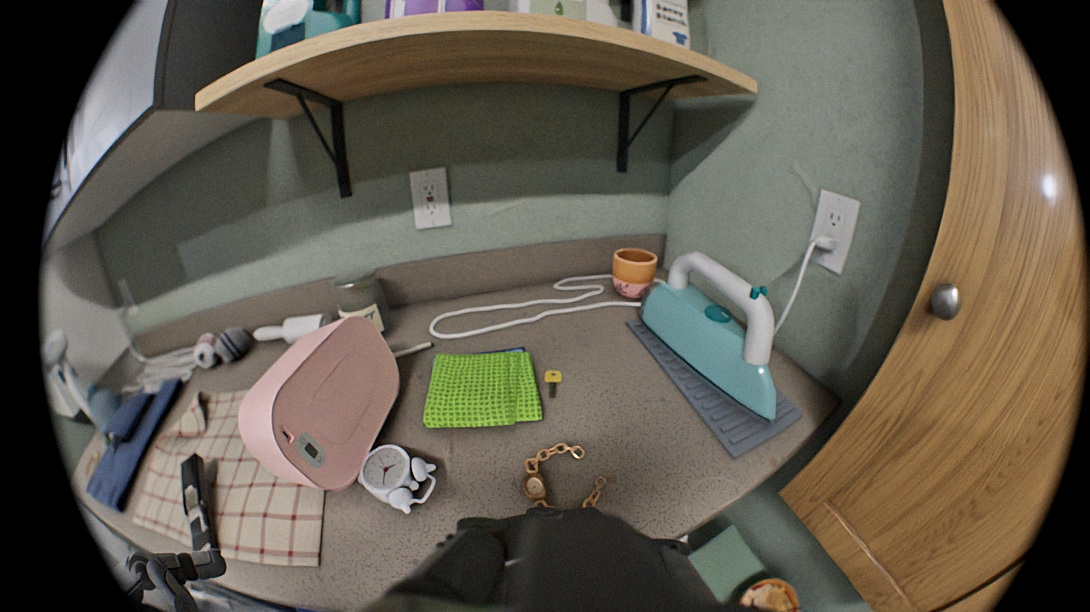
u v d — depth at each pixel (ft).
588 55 0.978
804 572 1.012
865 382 0.902
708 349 1.179
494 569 0.196
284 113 0.880
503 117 1.545
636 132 1.680
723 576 1.262
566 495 0.807
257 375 1.084
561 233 2.064
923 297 0.420
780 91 1.030
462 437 0.988
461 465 0.882
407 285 1.779
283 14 0.410
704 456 0.905
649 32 1.014
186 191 0.759
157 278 0.777
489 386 1.156
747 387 1.019
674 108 1.848
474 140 1.558
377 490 0.671
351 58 0.626
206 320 1.150
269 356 1.243
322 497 0.647
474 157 1.610
